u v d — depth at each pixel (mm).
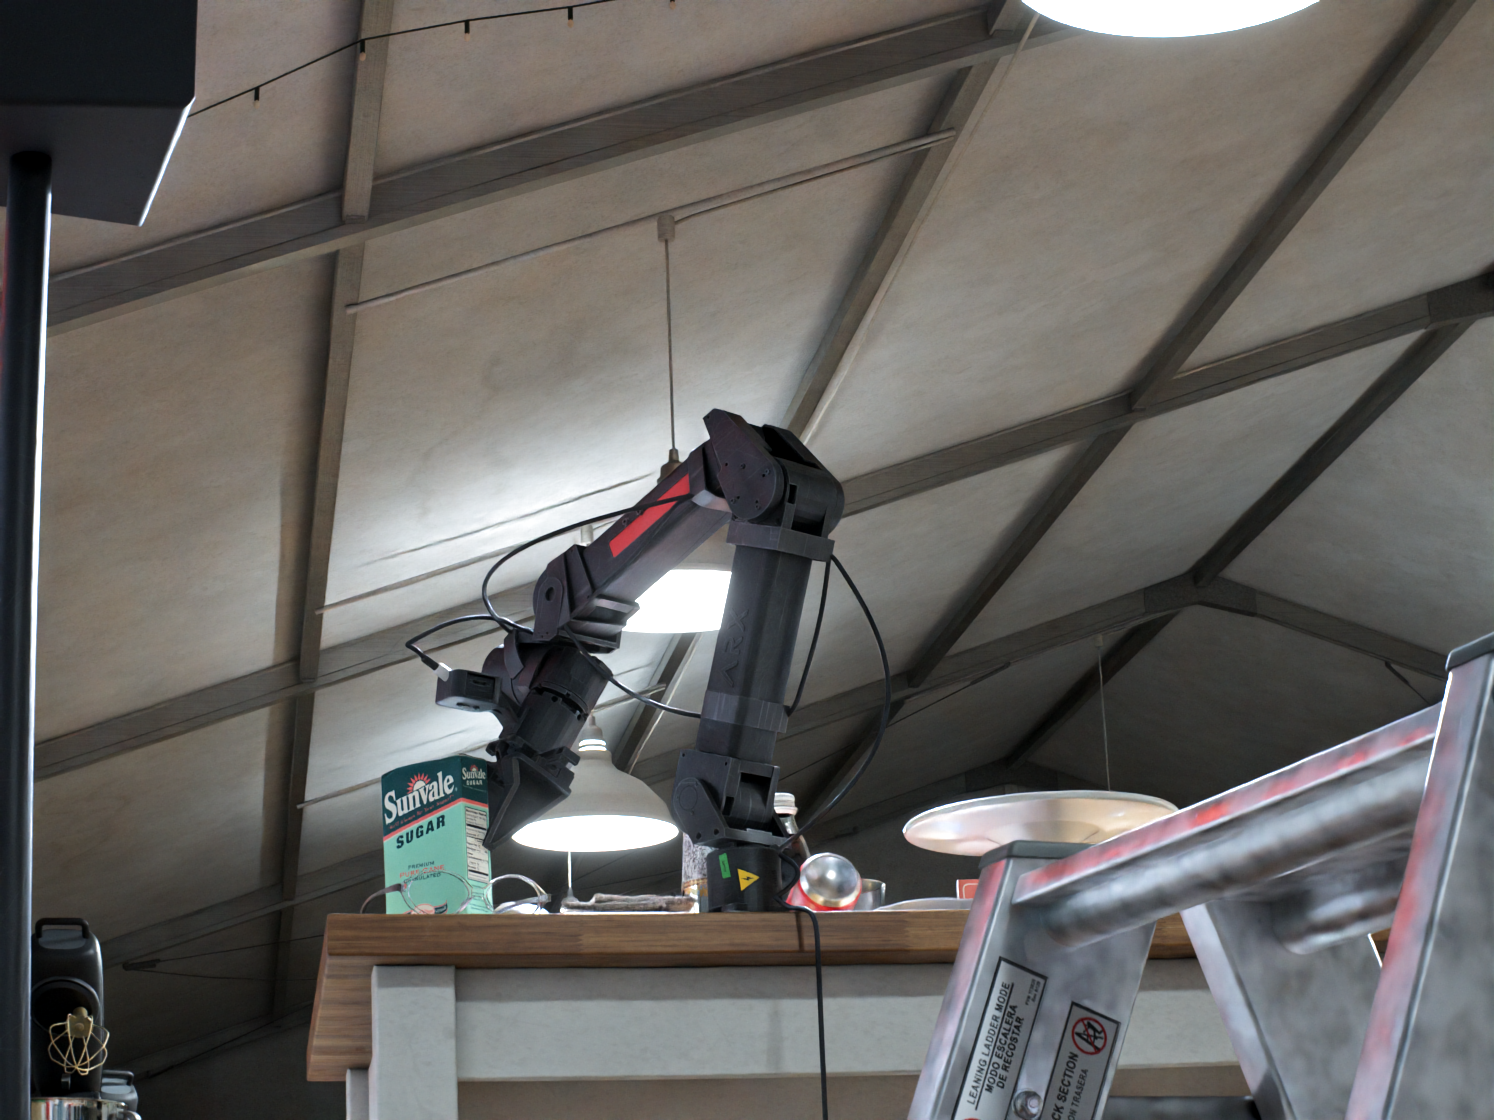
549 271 5975
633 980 2512
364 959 2443
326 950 2450
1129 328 8008
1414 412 9946
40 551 6397
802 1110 3119
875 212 6389
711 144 5672
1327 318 8705
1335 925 1538
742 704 2591
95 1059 5321
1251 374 8706
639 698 2675
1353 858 1481
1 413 2362
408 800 2704
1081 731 13953
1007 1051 1500
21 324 2379
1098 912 1483
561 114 5278
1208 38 6090
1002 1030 1502
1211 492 10400
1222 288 7807
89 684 7535
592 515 7784
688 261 6227
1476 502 10413
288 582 7364
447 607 8142
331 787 9692
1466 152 7546
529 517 7580
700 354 6856
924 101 5869
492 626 8164
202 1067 13657
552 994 2499
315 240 5189
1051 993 1519
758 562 2605
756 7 5136
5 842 2262
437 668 2708
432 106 5038
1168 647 12630
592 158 5308
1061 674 12854
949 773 14387
